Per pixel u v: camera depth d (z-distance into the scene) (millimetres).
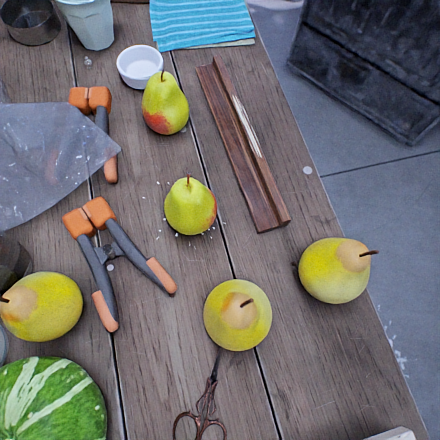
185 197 343
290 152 469
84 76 510
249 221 429
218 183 448
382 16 1187
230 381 360
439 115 1312
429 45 1150
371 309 392
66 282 338
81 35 501
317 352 373
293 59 1610
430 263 1329
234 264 408
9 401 270
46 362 303
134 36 543
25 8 545
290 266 408
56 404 275
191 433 342
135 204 434
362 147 1523
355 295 340
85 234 394
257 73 521
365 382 363
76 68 515
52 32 525
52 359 310
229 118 476
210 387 358
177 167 456
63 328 328
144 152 463
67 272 398
